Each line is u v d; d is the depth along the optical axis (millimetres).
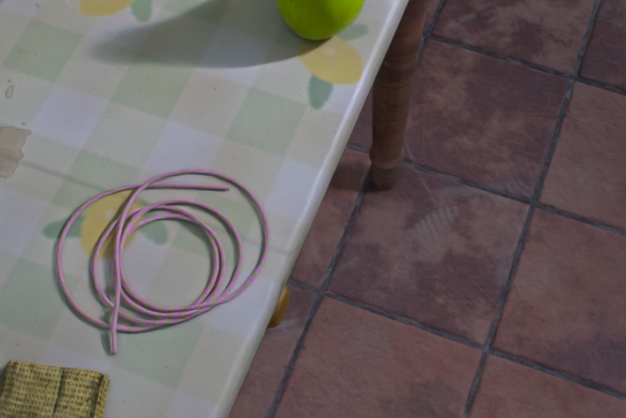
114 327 656
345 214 1574
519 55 1714
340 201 1585
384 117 1410
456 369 1449
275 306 700
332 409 1425
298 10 734
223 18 783
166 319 660
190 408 634
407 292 1508
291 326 1486
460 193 1588
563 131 1640
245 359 661
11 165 723
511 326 1479
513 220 1563
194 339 656
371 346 1469
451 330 1478
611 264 1524
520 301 1498
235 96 748
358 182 1601
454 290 1508
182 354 652
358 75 755
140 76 758
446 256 1535
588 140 1630
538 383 1437
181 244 690
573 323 1480
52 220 701
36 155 727
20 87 756
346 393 1436
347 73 756
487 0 1773
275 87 751
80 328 662
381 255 1539
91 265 684
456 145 1630
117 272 675
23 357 653
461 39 1733
